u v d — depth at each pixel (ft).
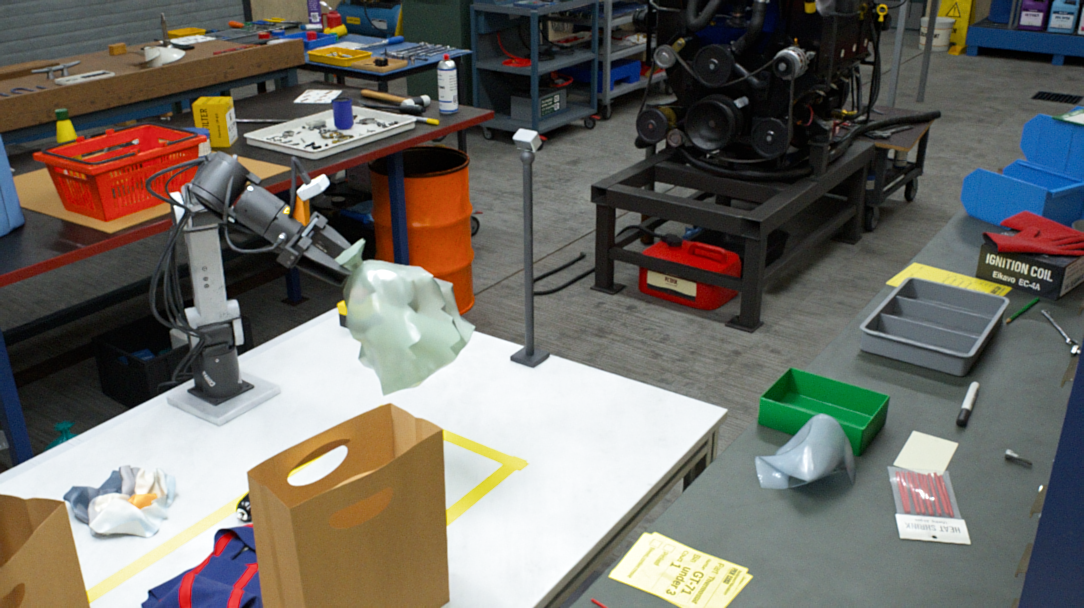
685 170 13.535
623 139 20.293
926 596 4.141
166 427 5.983
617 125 21.268
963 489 4.814
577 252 14.824
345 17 27.430
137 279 13.977
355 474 4.430
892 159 16.777
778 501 4.732
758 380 11.339
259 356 6.794
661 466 5.597
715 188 13.358
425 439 4.169
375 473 3.962
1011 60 27.188
